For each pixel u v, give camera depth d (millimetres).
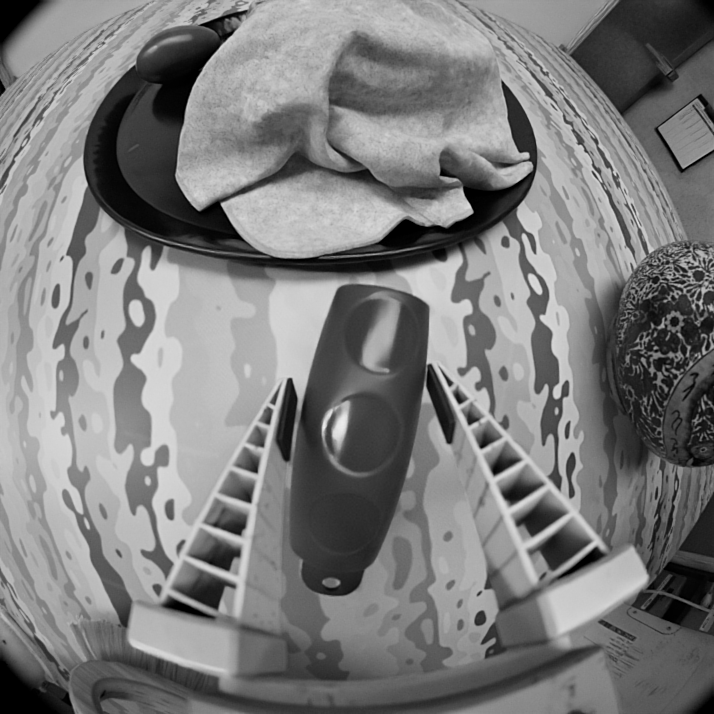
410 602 135
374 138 122
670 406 114
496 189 180
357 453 96
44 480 92
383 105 134
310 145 137
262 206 148
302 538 98
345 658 119
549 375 179
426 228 167
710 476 266
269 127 114
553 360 182
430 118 148
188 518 118
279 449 89
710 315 89
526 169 178
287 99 98
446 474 152
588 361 191
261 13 72
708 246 99
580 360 189
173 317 132
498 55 267
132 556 103
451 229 160
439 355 162
